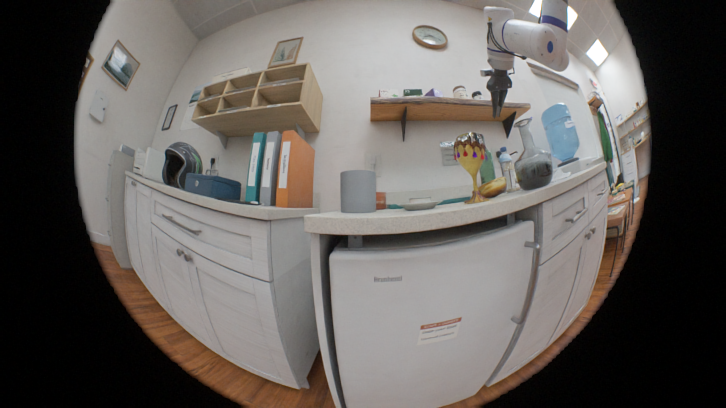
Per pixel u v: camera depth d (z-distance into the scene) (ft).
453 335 0.589
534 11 3.737
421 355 0.542
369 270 0.838
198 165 2.253
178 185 1.854
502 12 0.941
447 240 1.003
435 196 2.673
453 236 1.086
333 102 3.406
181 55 4.479
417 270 0.820
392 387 0.368
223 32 5.134
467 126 3.114
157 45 2.870
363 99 3.397
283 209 1.516
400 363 0.522
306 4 5.050
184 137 3.394
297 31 4.381
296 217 1.862
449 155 2.928
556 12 0.544
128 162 1.668
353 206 1.328
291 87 2.490
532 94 3.370
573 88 3.871
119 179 1.229
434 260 0.833
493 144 2.959
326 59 3.842
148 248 0.982
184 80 4.332
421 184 2.800
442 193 2.681
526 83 3.502
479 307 0.657
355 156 3.016
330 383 0.422
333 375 0.492
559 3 0.456
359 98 3.409
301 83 2.421
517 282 0.670
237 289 1.016
